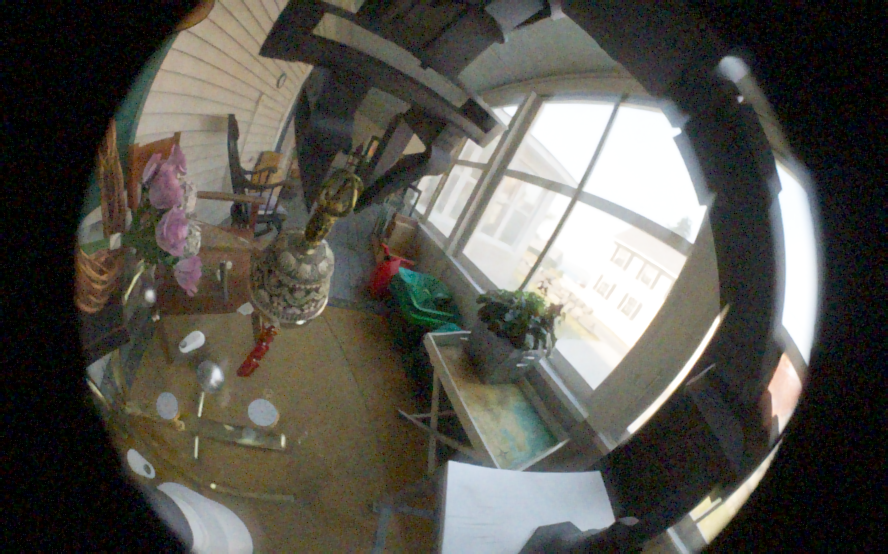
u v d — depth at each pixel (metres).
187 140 0.541
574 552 0.120
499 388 0.906
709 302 0.415
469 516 0.231
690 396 0.085
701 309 0.419
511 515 0.244
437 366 0.847
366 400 1.029
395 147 0.138
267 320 0.161
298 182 4.122
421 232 2.451
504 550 0.173
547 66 1.095
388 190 0.142
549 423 0.796
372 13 0.069
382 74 0.063
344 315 1.516
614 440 0.606
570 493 0.304
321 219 0.137
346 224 3.176
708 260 0.410
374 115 6.368
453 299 1.714
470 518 0.227
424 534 0.509
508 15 0.051
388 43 1.814
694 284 0.455
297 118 0.080
